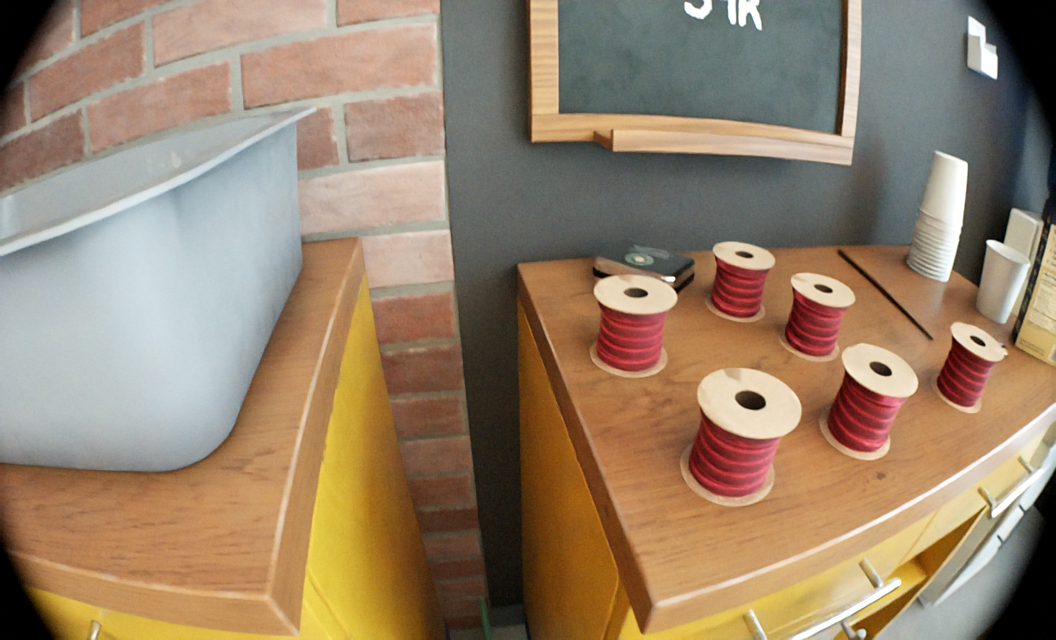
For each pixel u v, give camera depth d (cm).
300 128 46.6
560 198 55.3
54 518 17.1
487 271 58.1
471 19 44.3
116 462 20.5
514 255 57.7
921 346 40.2
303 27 41.5
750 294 44.8
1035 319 35.2
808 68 50.0
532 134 49.3
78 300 15.4
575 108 49.5
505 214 55.2
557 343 42.9
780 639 27.7
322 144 48.0
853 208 62.2
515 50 46.6
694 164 55.7
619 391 36.9
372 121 47.9
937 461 26.7
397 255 55.5
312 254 48.7
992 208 68.1
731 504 26.7
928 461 26.9
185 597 16.1
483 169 52.4
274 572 17.8
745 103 51.5
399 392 64.1
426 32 44.4
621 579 26.7
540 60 45.6
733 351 41.1
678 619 22.9
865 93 53.5
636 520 26.4
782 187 58.9
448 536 80.3
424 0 42.5
